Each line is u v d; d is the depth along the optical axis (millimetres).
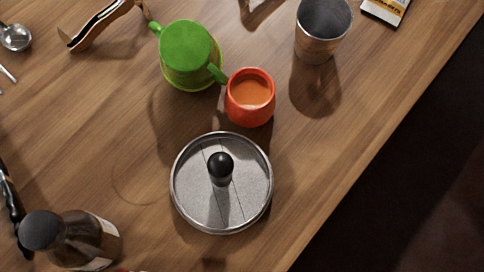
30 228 323
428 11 598
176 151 519
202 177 497
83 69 554
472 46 895
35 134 522
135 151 518
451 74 871
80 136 523
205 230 469
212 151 507
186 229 488
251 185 495
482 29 910
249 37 577
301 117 538
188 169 500
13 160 511
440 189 788
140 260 475
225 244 483
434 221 768
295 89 552
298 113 540
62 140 521
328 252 745
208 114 537
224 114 537
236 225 478
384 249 749
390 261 742
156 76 553
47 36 570
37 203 494
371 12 587
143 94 544
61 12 583
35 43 566
